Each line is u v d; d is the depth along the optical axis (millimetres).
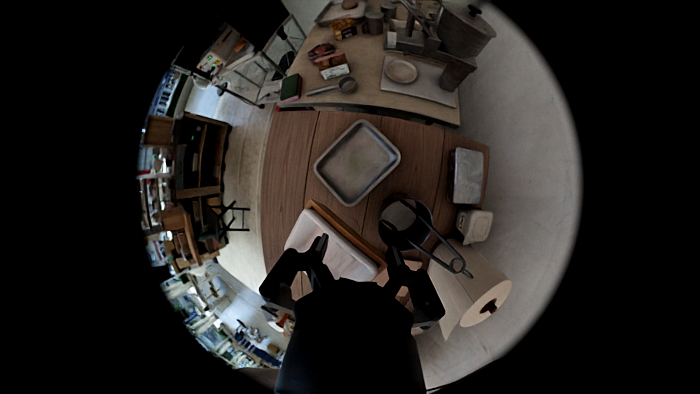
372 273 138
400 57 338
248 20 176
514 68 166
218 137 1177
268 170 412
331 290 77
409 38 183
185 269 678
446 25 107
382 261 147
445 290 223
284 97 358
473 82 475
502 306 156
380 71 351
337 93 370
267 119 1147
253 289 1370
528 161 214
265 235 431
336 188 375
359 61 355
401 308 74
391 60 332
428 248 368
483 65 344
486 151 327
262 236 434
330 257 179
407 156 360
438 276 277
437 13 211
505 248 256
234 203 1229
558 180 92
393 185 369
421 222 318
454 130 780
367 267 151
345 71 348
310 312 61
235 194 1260
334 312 65
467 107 588
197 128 776
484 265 183
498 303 119
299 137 392
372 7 318
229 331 2466
